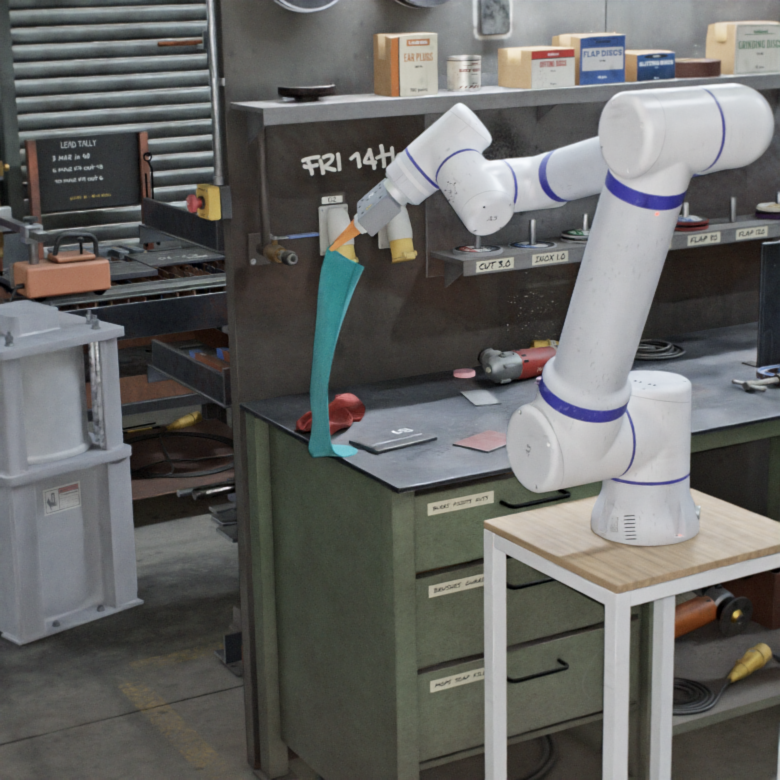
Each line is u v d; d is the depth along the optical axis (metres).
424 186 3.147
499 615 3.159
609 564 2.891
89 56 7.422
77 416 4.742
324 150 3.657
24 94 7.316
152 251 6.196
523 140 3.899
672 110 2.528
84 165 7.359
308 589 3.585
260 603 3.749
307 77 3.599
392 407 3.620
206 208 3.548
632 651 3.505
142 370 5.766
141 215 7.553
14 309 4.716
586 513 3.158
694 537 3.016
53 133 7.417
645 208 2.599
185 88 7.686
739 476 4.474
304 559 3.581
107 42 7.457
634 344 2.770
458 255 3.783
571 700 3.450
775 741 4.002
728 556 2.917
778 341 3.886
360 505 3.303
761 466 4.506
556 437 2.836
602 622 3.591
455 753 3.347
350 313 3.777
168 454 6.010
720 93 2.593
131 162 7.462
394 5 3.665
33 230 5.219
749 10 4.151
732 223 4.147
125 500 4.856
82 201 7.389
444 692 3.283
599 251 2.673
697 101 2.560
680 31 4.061
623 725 2.869
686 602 4.054
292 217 3.652
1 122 7.287
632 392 2.937
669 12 4.033
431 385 3.799
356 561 3.355
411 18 3.692
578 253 3.866
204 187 3.544
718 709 3.668
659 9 4.017
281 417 3.559
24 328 4.645
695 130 2.543
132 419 6.958
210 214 3.540
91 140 7.350
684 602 4.057
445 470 3.166
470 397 3.672
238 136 3.550
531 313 4.021
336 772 3.591
